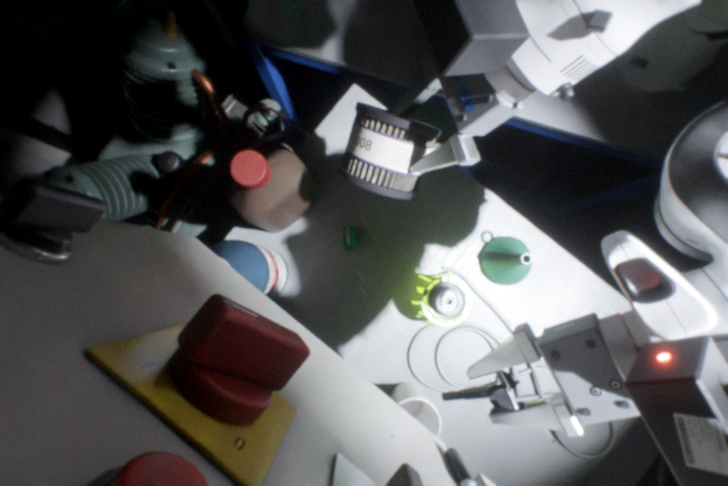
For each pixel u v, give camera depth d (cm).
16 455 7.4
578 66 25.5
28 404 8.6
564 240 153.9
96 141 155.8
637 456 61.4
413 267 62.9
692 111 76.3
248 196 45.1
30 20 110.6
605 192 107.5
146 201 78.8
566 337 27.9
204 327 12.5
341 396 24.6
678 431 17.5
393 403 32.9
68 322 11.9
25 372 9.2
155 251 23.5
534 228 63.2
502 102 29.3
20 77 118.6
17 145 112.1
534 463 61.3
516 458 61.3
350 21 77.2
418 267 62.9
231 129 78.2
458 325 62.4
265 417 15.0
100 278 15.8
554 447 61.4
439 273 62.8
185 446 10.9
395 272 62.8
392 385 61.9
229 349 13.1
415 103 37.6
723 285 22.6
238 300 26.9
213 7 132.7
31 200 12.6
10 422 7.9
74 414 9.2
